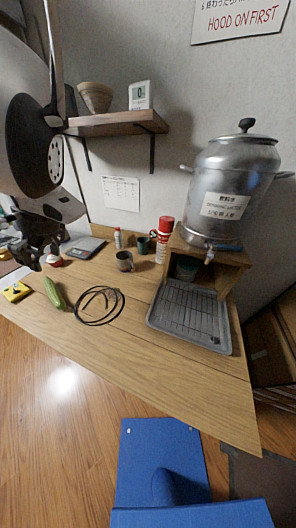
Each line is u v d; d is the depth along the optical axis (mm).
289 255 496
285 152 339
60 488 515
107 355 315
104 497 505
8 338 1035
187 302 444
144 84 298
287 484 523
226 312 396
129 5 276
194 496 507
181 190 497
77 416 715
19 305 415
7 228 885
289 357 477
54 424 682
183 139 402
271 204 421
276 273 560
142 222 650
